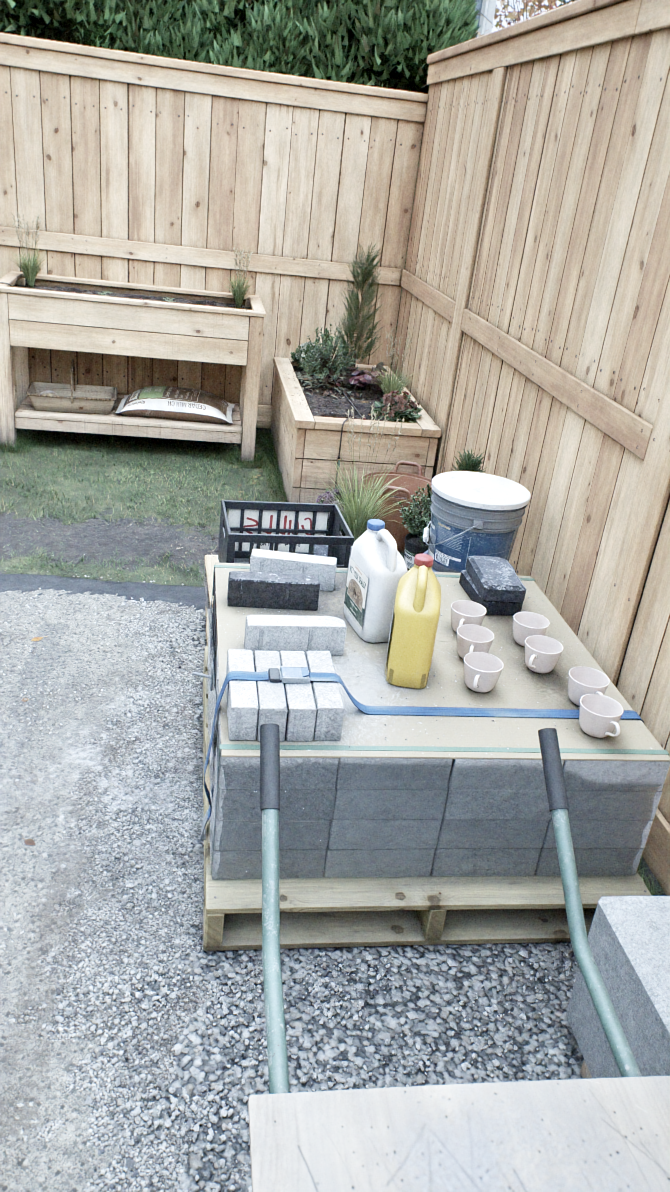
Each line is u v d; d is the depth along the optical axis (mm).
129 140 4740
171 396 4885
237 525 3116
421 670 2099
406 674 2106
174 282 5065
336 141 4866
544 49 3178
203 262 5024
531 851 2039
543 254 3143
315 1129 1179
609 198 2662
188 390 5013
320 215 5014
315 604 2425
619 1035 1370
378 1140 1175
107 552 3707
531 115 3318
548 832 2021
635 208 2507
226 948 1943
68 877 2086
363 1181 1128
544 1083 1274
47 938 1927
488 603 2506
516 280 3387
